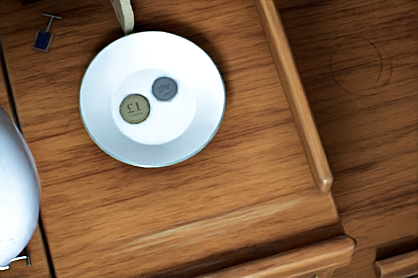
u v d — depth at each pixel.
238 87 0.827
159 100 0.812
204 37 0.842
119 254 0.780
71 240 0.783
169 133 0.805
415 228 1.008
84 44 0.838
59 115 0.817
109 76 0.814
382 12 1.088
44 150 0.807
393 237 1.005
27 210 0.515
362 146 1.036
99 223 0.788
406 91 1.057
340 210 1.014
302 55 1.069
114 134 0.798
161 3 0.852
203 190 0.798
